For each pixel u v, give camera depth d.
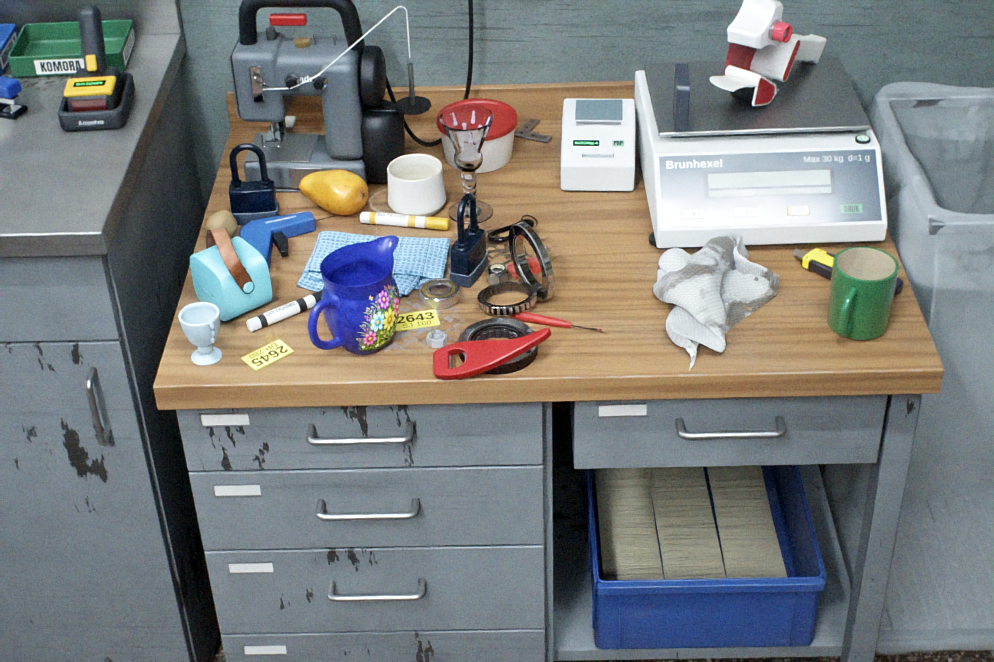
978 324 2.680
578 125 2.232
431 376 1.879
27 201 1.933
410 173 2.220
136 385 2.066
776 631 2.233
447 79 2.403
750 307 1.976
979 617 2.548
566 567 2.409
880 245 2.087
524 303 1.956
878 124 2.300
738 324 1.946
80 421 2.080
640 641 2.249
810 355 1.887
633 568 2.374
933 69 2.384
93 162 2.012
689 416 1.935
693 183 2.073
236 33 2.359
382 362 1.906
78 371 2.027
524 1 2.322
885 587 2.124
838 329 1.871
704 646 2.254
